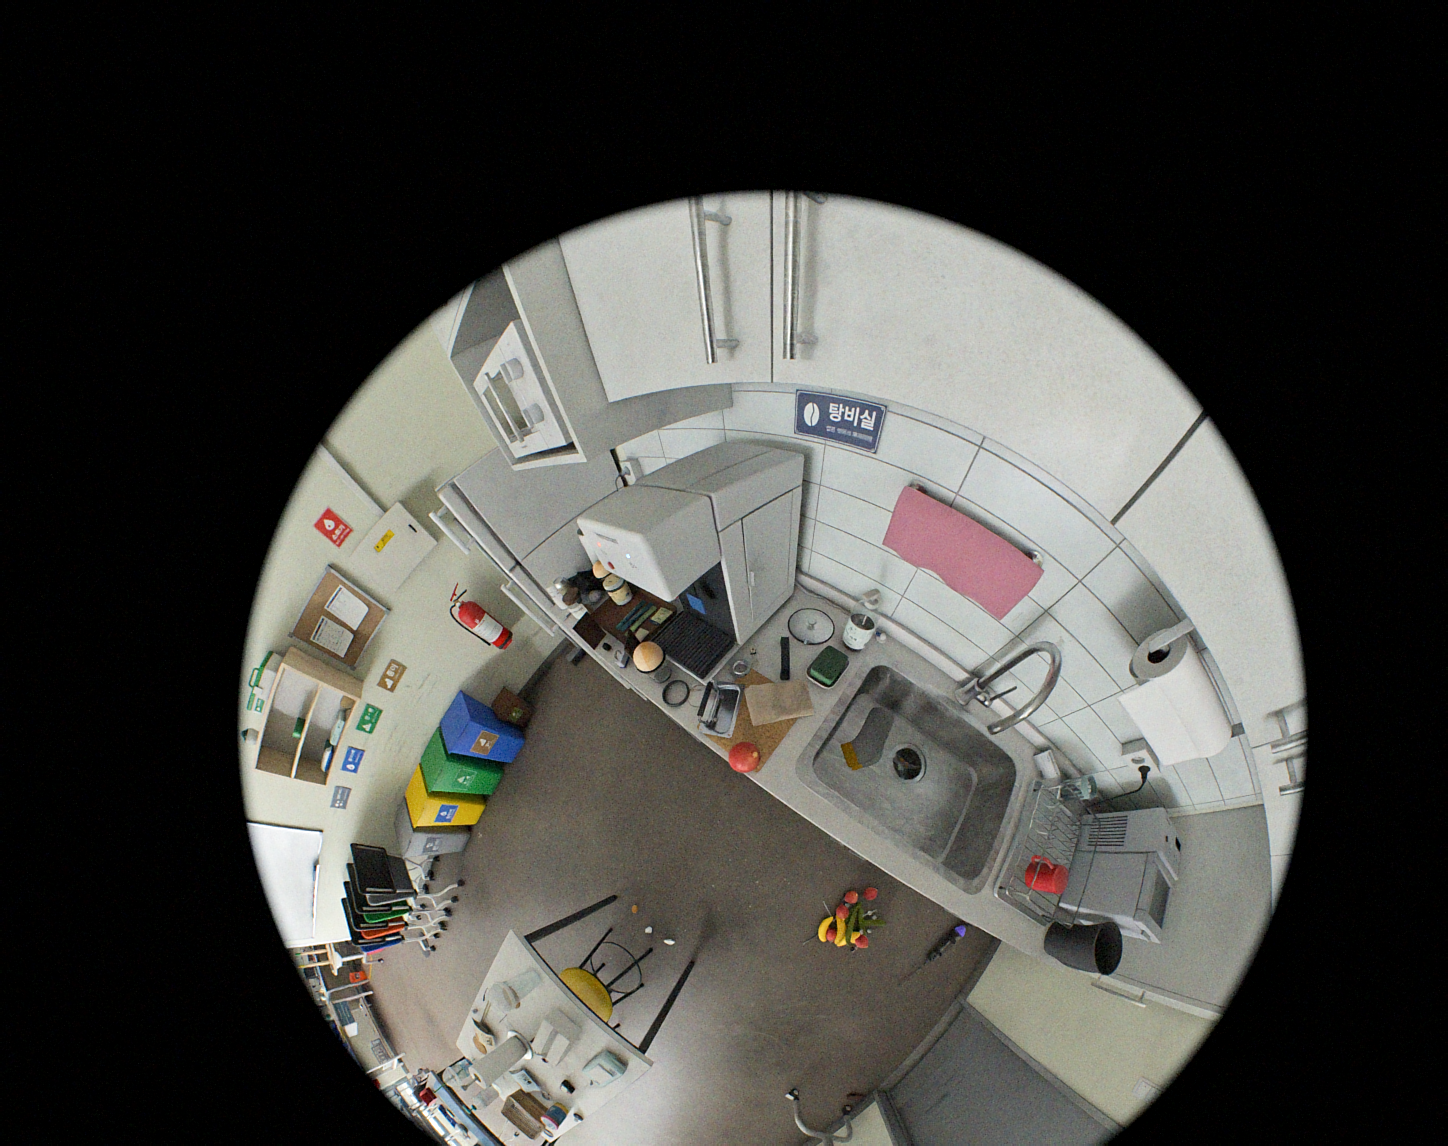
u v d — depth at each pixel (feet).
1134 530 0.209
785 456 1.162
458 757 3.366
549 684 5.409
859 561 1.955
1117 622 0.800
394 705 2.189
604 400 0.640
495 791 4.489
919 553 1.323
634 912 3.845
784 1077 2.662
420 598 2.026
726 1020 3.186
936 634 2.051
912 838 2.346
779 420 1.176
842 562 2.071
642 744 4.922
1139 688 0.570
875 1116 1.787
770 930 3.844
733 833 4.409
